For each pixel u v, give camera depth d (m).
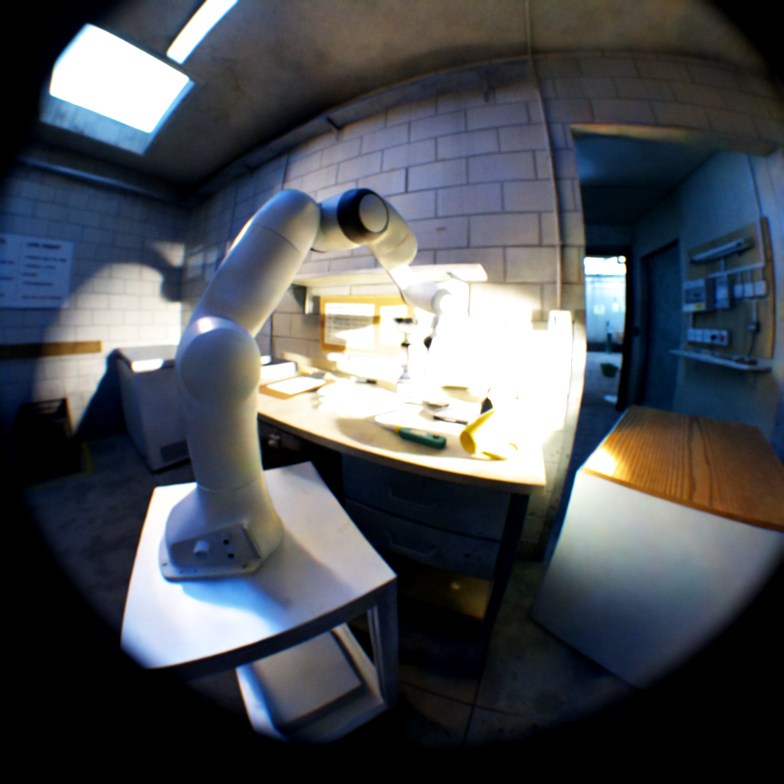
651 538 0.390
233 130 1.385
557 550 0.597
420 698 0.339
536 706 0.270
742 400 0.886
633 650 0.295
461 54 0.935
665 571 0.332
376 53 0.940
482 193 1.003
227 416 0.255
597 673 0.318
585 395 3.527
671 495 0.382
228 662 0.120
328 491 0.480
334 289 1.292
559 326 0.865
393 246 0.550
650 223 2.100
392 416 0.716
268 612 0.191
